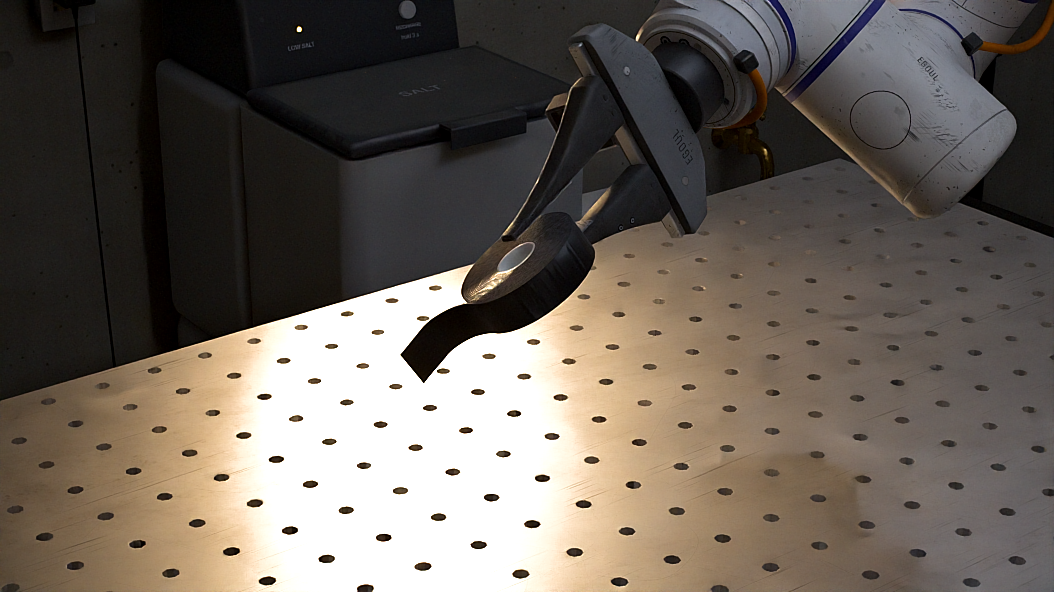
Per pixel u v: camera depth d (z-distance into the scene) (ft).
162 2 8.099
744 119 4.590
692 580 4.721
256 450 5.308
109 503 5.046
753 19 4.458
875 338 5.967
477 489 5.118
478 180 7.420
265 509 5.021
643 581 4.716
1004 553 4.838
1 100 8.215
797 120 11.017
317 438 5.371
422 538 4.894
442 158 7.288
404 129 7.167
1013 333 6.003
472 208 7.447
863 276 6.398
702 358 5.836
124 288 8.851
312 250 7.425
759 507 5.039
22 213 8.439
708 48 4.421
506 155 7.460
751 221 6.833
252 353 5.857
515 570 4.761
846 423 5.462
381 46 7.952
